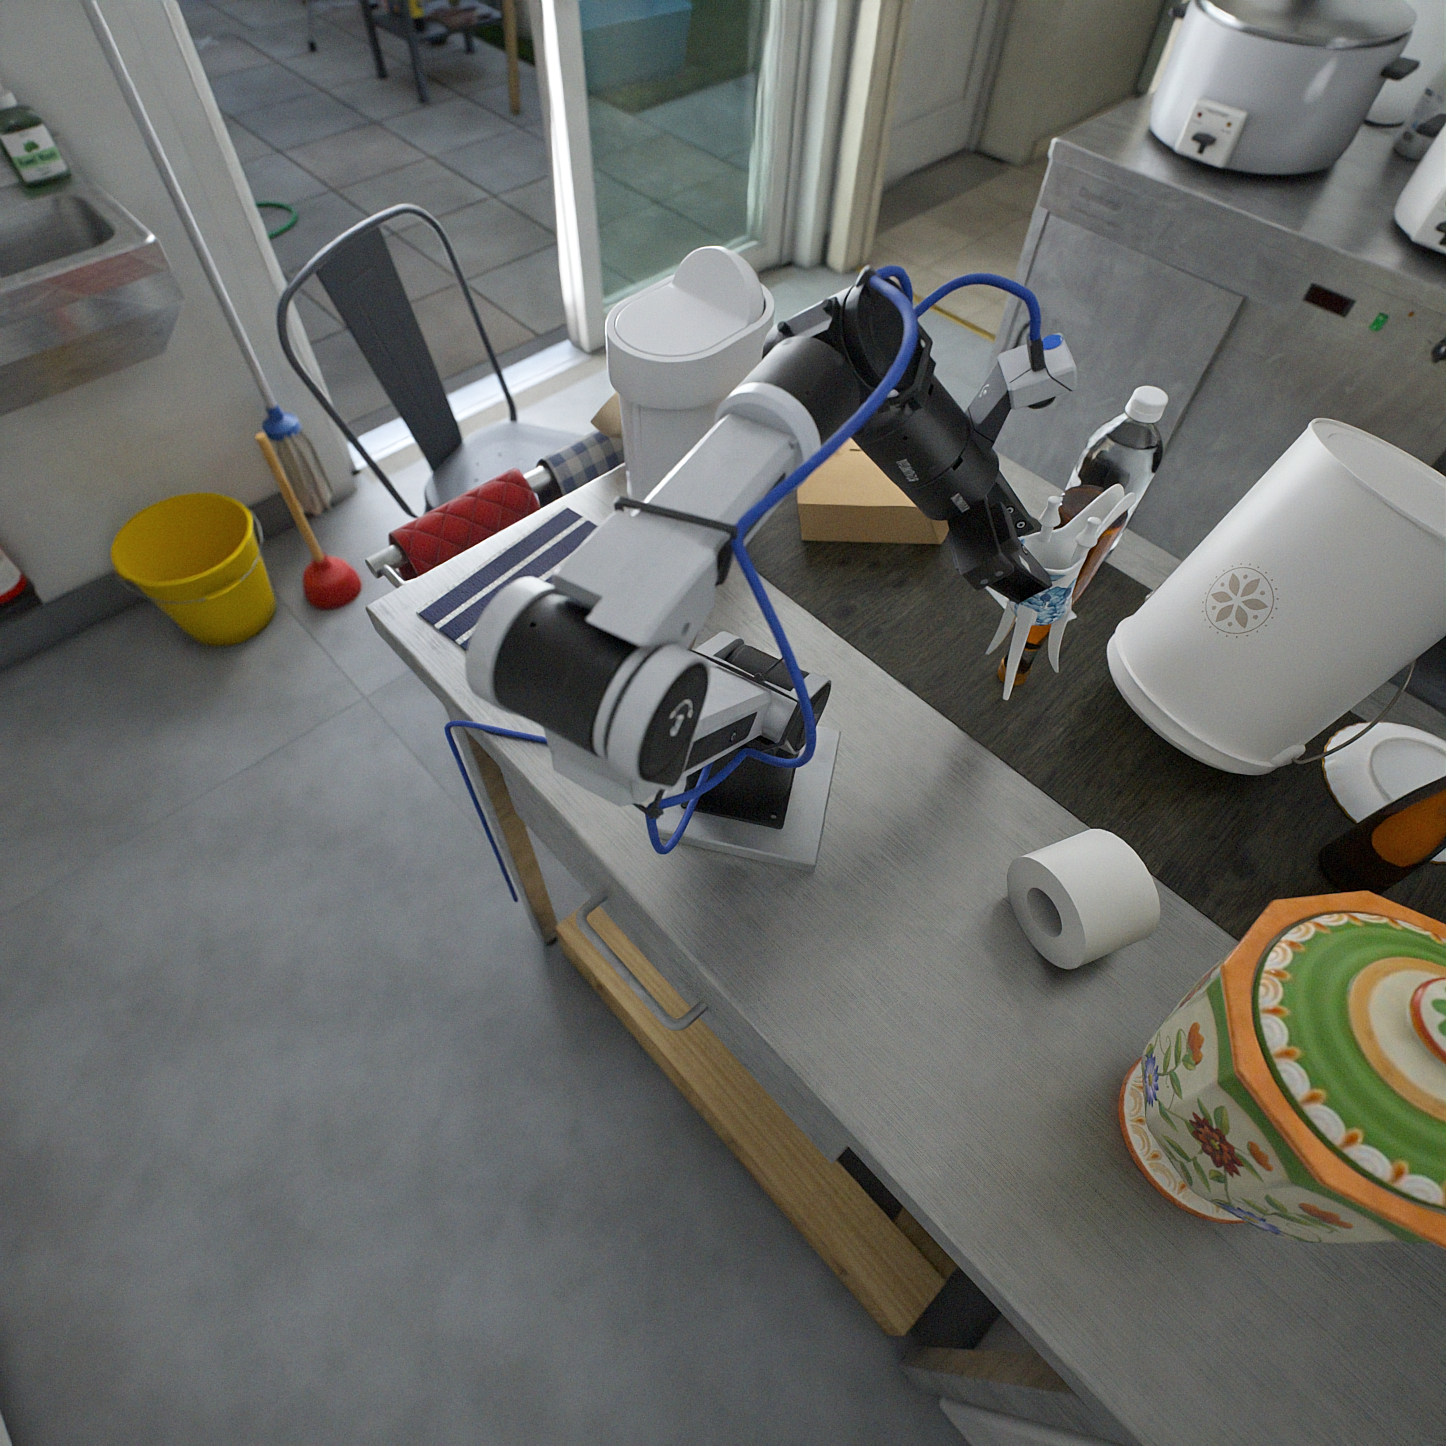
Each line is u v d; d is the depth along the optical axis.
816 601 0.902
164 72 1.543
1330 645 0.637
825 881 0.723
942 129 3.426
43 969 1.593
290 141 3.574
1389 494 0.603
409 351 1.615
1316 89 1.473
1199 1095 0.480
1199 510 1.938
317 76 3.963
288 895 1.682
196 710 1.930
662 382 0.779
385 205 3.270
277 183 3.362
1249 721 0.693
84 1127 1.443
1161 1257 0.573
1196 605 0.697
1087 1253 0.574
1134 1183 0.598
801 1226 1.360
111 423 1.835
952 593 0.911
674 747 0.388
